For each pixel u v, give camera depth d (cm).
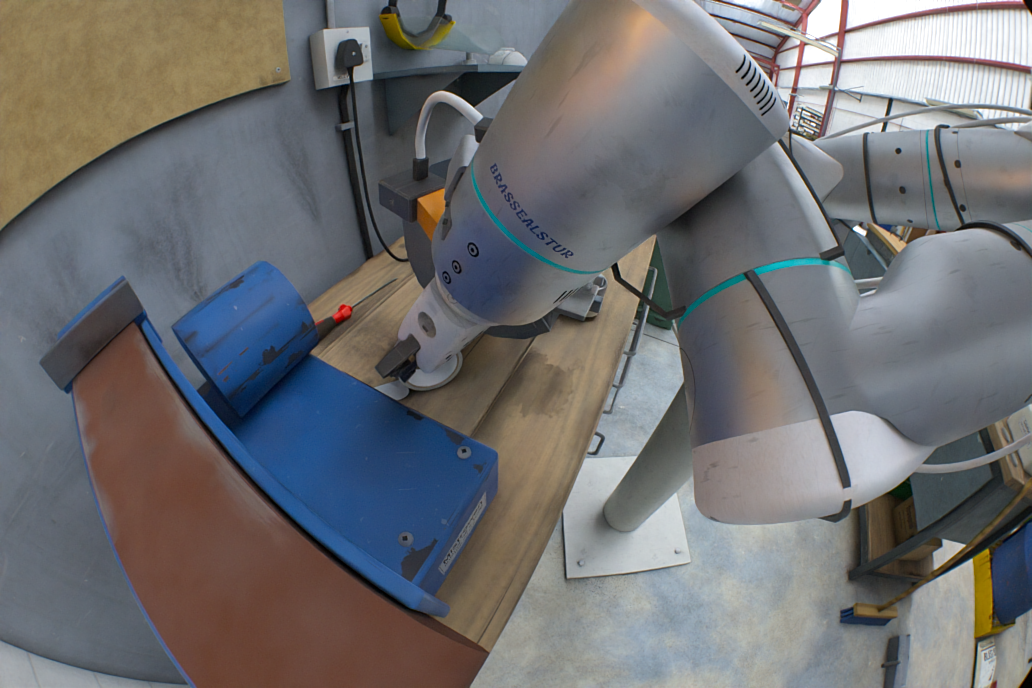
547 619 88.1
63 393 23.6
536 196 13.2
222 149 39.6
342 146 62.1
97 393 15.8
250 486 13.3
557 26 9.3
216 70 30.7
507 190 13.9
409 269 74.4
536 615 89.2
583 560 101.2
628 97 8.6
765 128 7.8
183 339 24.8
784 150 11.7
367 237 77.7
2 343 12.6
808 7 614.5
